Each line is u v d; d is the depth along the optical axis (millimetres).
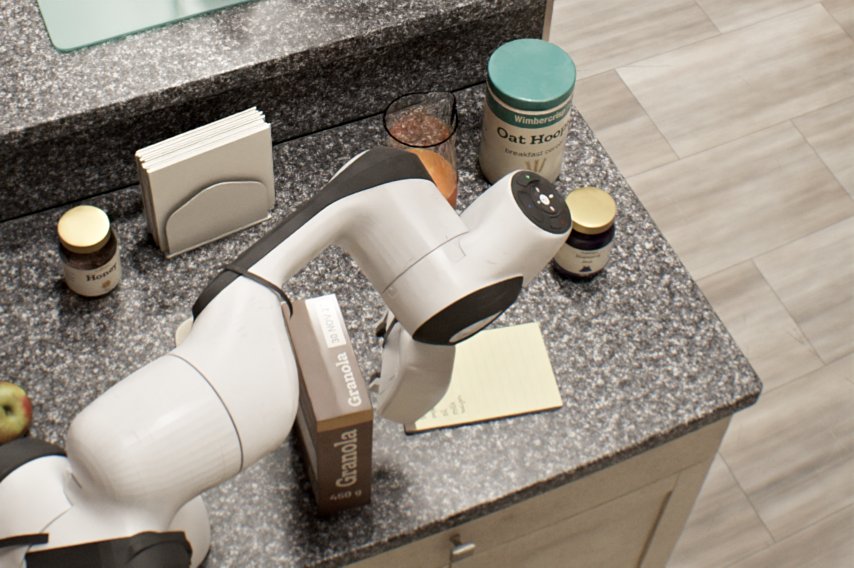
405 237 1210
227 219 1846
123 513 1007
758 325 2821
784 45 3417
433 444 1637
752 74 3346
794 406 2673
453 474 1607
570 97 1829
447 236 1215
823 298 2865
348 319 1770
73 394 1680
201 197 1793
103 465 1000
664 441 1660
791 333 2803
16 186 1845
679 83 3325
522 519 1711
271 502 1578
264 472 1608
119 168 1898
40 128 1746
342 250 1849
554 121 1829
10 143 1742
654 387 1691
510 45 1863
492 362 1713
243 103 1908
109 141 1857
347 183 1225
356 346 1740
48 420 1652
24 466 1064
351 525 1557
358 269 1827
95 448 1004
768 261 2941
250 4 1897
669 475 1813
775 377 2726
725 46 3415
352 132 1999
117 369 1709
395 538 1548
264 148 1807
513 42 1867
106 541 986
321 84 1942
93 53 1829
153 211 1795
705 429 1751
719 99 3287
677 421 1653
